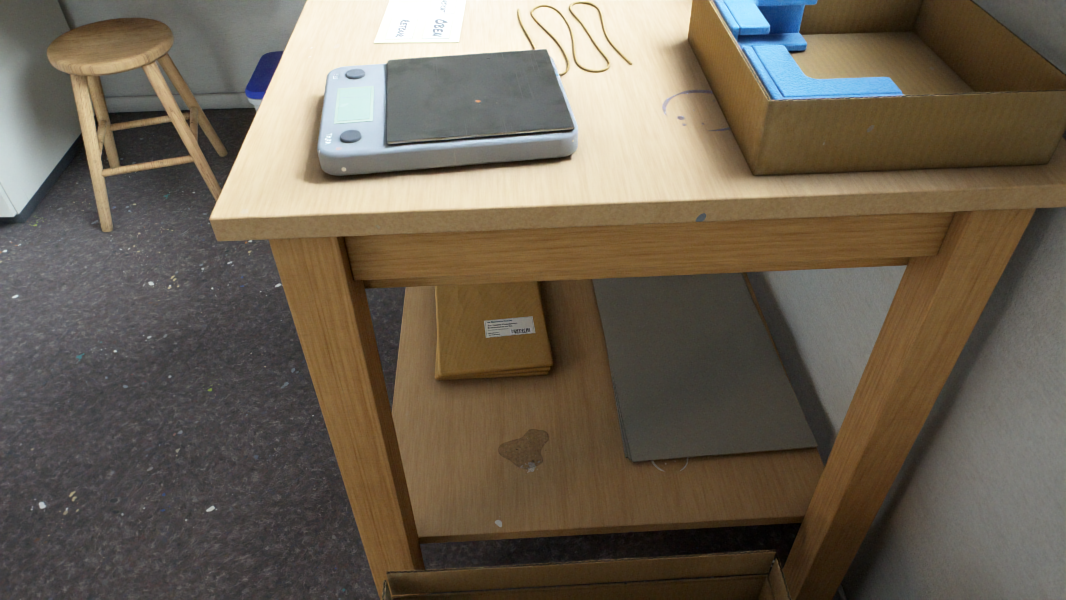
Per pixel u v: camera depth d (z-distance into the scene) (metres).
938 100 0.611
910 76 0.778
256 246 2.017
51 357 1.720
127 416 1.592
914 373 0.835
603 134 0.705
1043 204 0.650
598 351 1.386
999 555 0.832
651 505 1.147
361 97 0.703
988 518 0.848
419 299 1.495
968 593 0.893
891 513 1.070
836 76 0.779
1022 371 0.781
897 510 1.053
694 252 0.728
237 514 1.416
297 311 0.723
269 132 0.712
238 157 0.680
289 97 0.763
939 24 0.808
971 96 0.610
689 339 1.395
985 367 0.842
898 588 1.059
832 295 1.234
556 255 0.721
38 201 2.166
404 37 0.865
